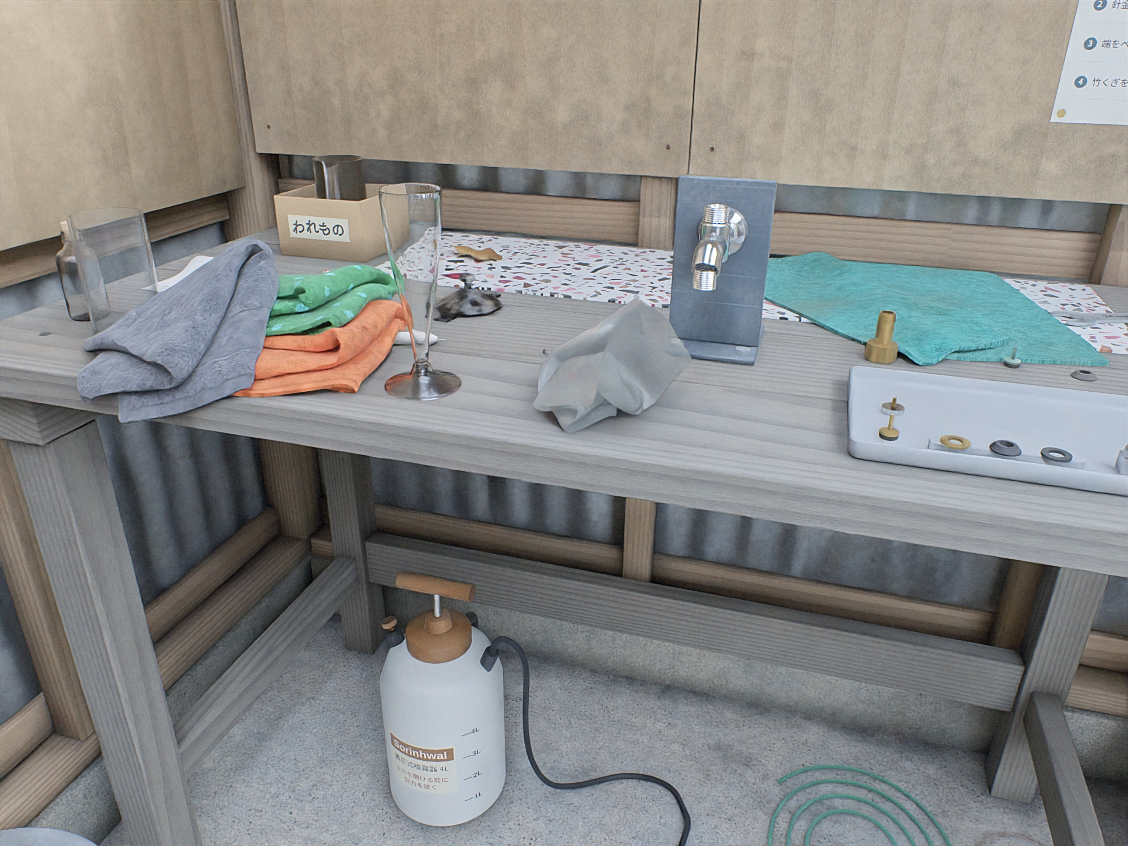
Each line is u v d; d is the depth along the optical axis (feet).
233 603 4.851
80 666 3.220
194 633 4.602
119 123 3.579
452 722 3.830
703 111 3.684
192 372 2.365
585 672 5.140
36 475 2.846
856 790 4.369
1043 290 3.384
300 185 4.622
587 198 4.227
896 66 3.403
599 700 4.929
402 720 3.860
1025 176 3.429
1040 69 3.267
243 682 4.038
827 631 4.275
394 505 5.471
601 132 3.847
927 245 3.823
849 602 4.687
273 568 5.188
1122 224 3.431
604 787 4.367
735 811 4.243
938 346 2.671
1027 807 4.286
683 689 5.019
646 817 4.204
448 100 3.992
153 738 3.425
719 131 3.698
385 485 5.470
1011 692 4.113
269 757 4.518
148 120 3.727
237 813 4.196
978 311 3.075
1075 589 3.766
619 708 4.873
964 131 3.427
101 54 3.446
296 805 4.243
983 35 3.276
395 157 4.186
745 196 2.528
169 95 3.824
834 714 4.783
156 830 3.540
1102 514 1.836
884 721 4.704
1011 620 4.279
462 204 4.393
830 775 4.454
